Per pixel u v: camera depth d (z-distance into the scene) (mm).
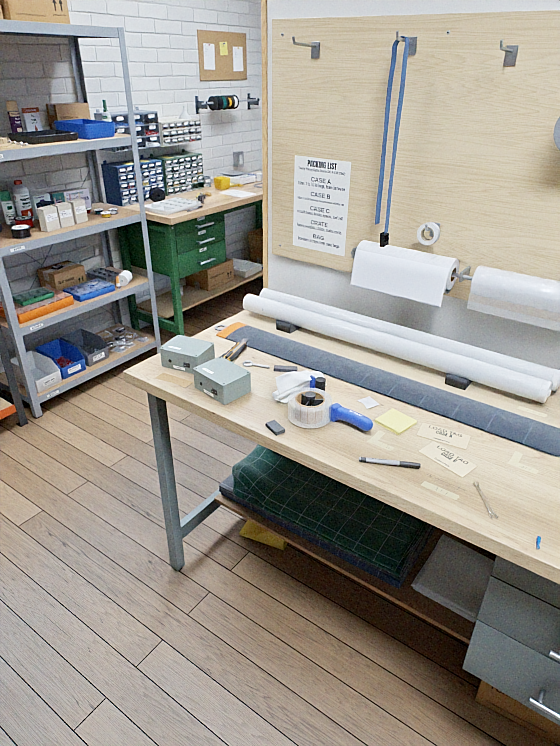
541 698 1170
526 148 1351
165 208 3146
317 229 1805
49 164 2924
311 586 1972
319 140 1670
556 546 1020
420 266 1538
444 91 1407
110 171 3155
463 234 1529
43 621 1834
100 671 1687
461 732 1550
